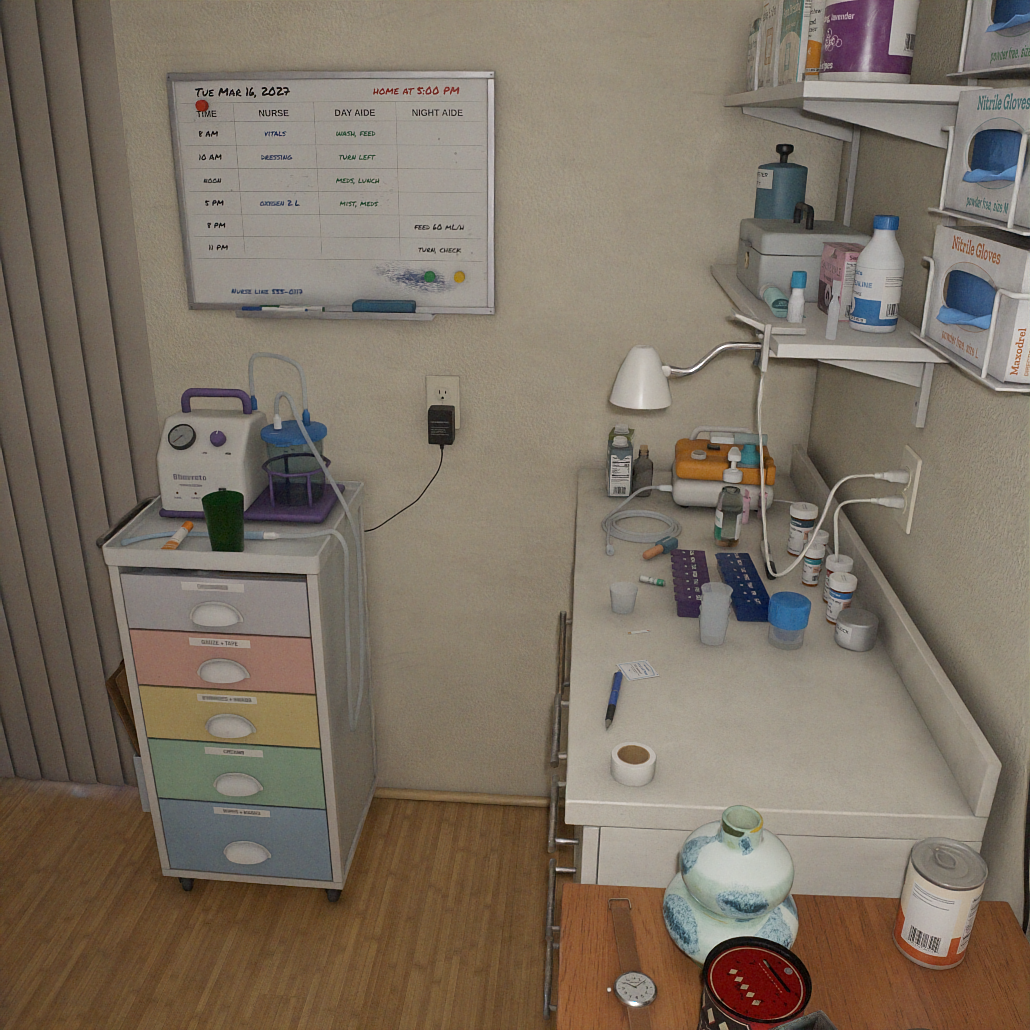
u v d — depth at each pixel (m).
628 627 1.419
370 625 2.272
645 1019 0.832
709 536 1.732
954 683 1.192
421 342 2.010
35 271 1.948
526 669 2.285
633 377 1.292
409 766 2.416
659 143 1.831
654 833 1.064
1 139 1.853
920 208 1.369
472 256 1.926
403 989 1.890
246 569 1.759
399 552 2.195
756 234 1.525
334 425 2.093
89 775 2.429
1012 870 1.005
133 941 1.987
